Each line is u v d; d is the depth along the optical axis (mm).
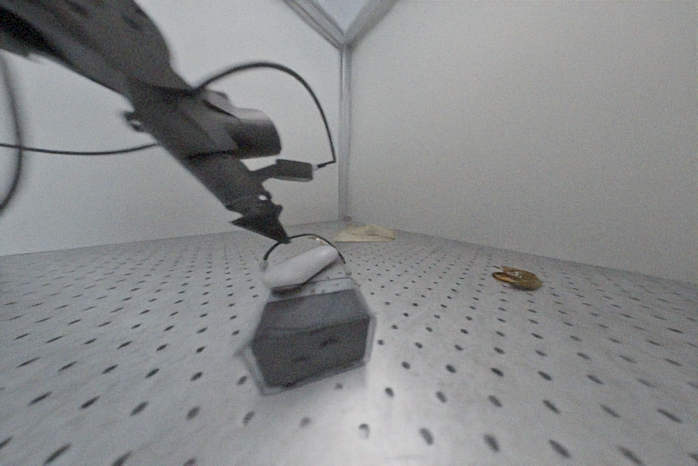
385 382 102
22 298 177
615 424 85
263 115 163
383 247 388
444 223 485
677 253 240
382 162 594
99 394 94
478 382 103
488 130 358
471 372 109
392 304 179
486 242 417
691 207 224
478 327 148
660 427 84
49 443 75
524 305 181
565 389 100
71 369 107
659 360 120
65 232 329
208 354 118
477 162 387
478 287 217
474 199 412
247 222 179
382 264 287
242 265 272
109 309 163
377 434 80
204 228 484
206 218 479
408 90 460
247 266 269
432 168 468
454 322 154
